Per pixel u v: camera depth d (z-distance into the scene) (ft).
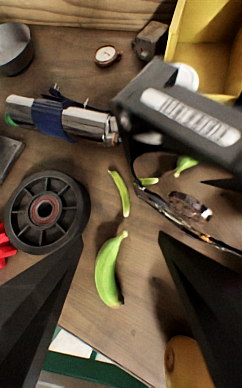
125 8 0.755
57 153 0.696
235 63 0.580
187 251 0.180
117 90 0.743
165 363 0.372
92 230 0.574
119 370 0.693
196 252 0.177
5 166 0.690
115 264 0.529
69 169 0.663
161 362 0.438
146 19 0.766
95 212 0.592
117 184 0.577
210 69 0.675
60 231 0.542
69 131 0.553
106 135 0.535
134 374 0.443
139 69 0.758
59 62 0.867
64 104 0.523
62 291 0.171
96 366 0.706
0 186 0.696
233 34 0.667
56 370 0.679
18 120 0.582
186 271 0.165
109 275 0.462
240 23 0.628
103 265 0.457
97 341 0.476
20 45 0.910
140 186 0.359
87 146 0.681
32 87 0.845
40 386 0.620
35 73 0.874
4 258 0.587
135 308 0.484
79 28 0.924
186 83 0.264
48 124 0.550
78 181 0.599
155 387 0.429
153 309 0.476
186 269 0.165
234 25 0.639
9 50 0.914
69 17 0.888
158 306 0.476
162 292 0.485
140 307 0.483
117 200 0.591
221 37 0.687
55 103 0.527
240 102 0.524
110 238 0.556
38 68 0.881
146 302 0.484
